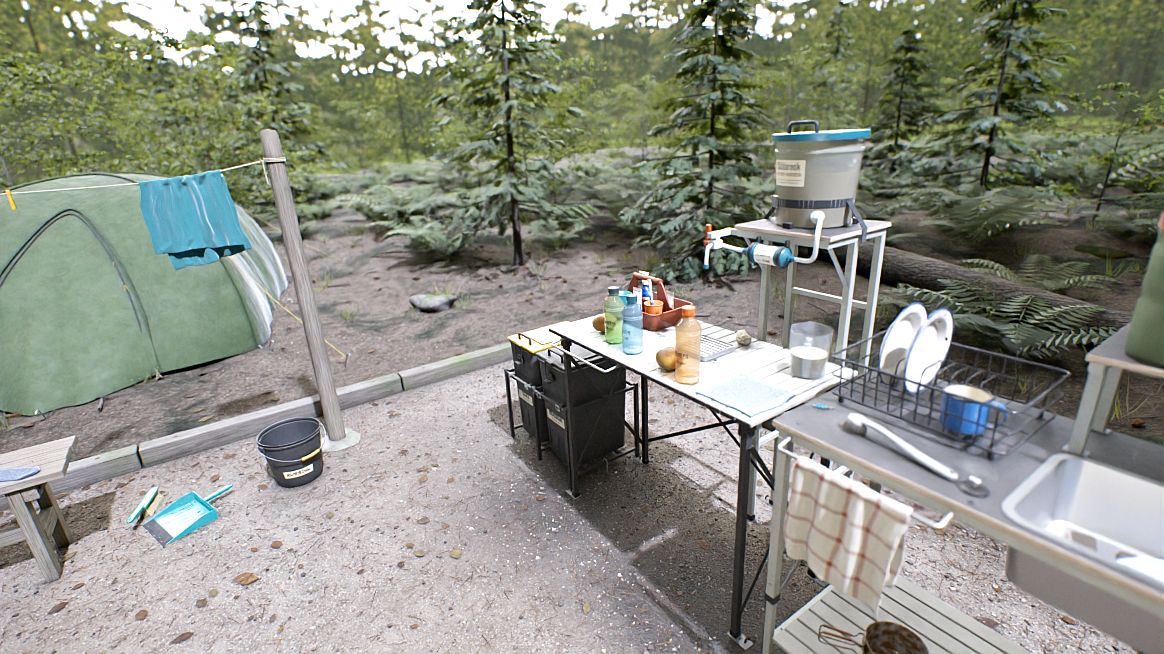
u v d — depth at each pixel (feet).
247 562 7.130
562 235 23.599
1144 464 3.590
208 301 13.593
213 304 13.638
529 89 18.291
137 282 13.116
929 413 3.970
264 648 5.885
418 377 11.863
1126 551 3.509
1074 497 3.711
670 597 6.229
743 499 5.110
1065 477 3.705
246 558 7.201
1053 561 2.997
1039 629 5.595
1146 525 3.436
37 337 11.910
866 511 3.695
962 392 4.062
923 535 6.926
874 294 5.740
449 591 6.488
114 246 13.308
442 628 6.002
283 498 8.388
